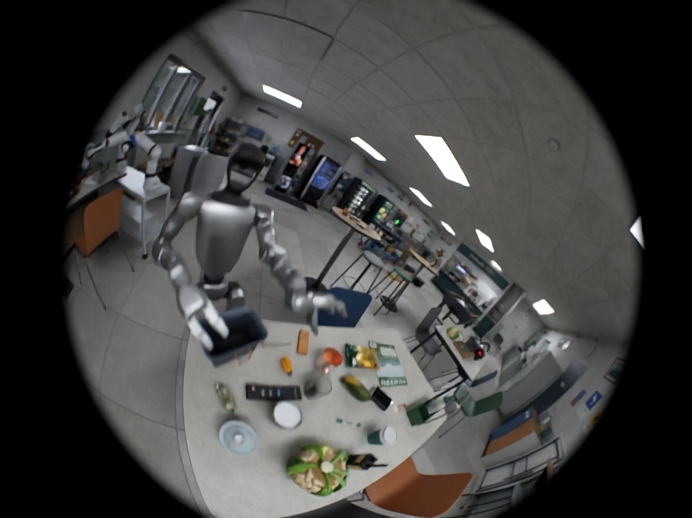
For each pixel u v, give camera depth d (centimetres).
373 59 77.8
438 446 93.7
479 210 285.0
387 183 714.7
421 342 170.0
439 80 70.1
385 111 180.4
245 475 12.1
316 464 20.3
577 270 80.4
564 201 59.8
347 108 228.3
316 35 50.6
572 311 123.7
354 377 63.7
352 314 120.8
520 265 298.9
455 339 163.9
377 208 712.3
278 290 180.5
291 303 41.0
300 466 17.9
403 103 137.9
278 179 480.7
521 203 136.8
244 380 38.0
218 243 43.6
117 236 50.4
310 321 47.4
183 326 78.9
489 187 180.0
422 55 50.2
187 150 127.6
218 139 334.0
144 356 38.1
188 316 25.7
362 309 123.0
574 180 34.4
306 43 64.5
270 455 21.9
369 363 70.0
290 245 277.0
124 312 38.3
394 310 302.5
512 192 138.4
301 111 348.9
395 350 94.4
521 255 253.9
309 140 495.4
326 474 18.3
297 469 17.2
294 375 50.5
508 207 175.1
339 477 18.3
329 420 41.6
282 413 30.0
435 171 288.4
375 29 35.5
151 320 58.2
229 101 244.8
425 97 105.0
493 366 369.4
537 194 95.4
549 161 50.6
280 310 160.0
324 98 217.4
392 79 101.2
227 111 278.7
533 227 145.6
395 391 66.6
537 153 57.7
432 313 193.5
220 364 35.2
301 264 251.7
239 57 80.4
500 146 93.9
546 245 137.0
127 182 39.0
